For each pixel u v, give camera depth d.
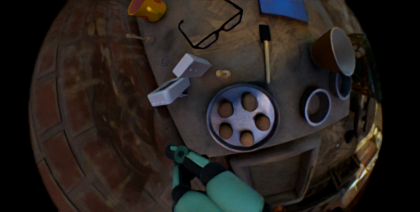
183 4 0.219
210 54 0.257
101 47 0.171
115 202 0.122
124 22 0.244
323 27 0.109
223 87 0.277
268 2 0.143
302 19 0.126
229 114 0.257
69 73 0.091
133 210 0.148
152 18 0.232
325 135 0.818
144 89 0.314
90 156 0.121
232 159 0.724
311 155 0.498
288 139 0.260
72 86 0.103
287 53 0.193
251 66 0.237
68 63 0.083
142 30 0.287
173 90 0.220
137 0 0.167
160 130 0.335
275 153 0.590
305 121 0.226
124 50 0.251
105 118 0.178
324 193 0.769
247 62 0.236
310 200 0.906
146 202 0.190
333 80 0.141
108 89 0.196
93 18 0.114
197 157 0.070
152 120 0.311
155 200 0.218
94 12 0.106
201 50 0.260
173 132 0.384
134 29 0.291
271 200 0.853
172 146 0.089
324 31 0.113
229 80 0.266
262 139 0.285
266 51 0.202
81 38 0.101
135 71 0.288
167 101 0.211
